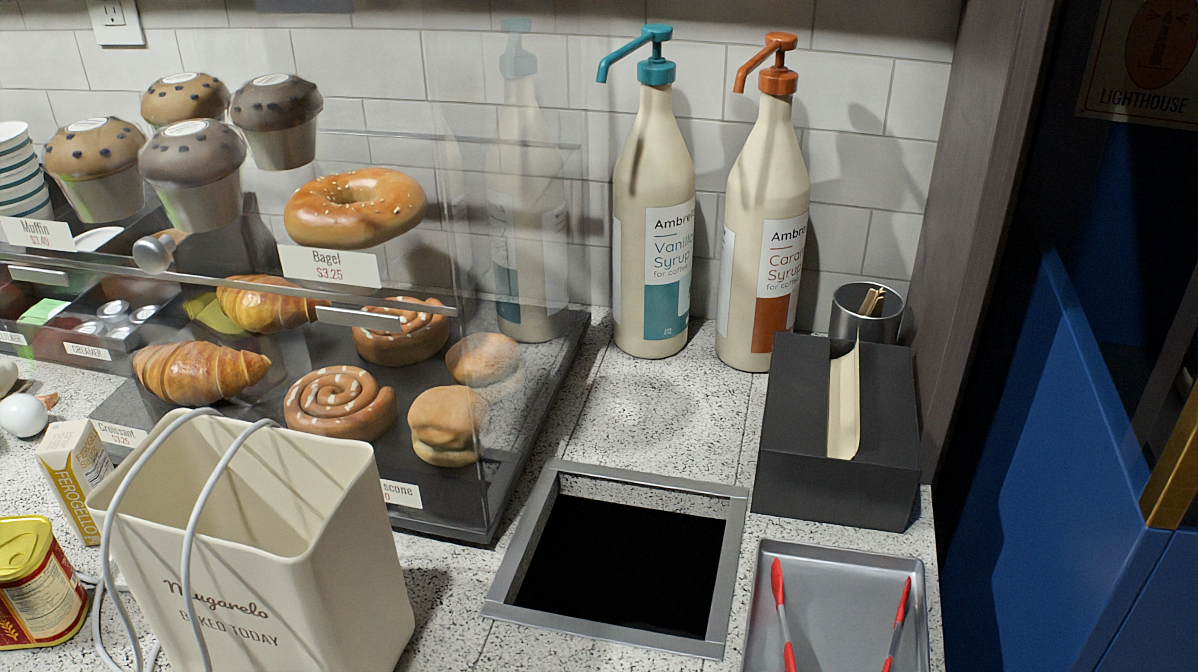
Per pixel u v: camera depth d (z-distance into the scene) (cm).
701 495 69.8
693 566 93.9
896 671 54.2
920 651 55.2
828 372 71.6
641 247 78.1
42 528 54.5
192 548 43.7
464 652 56.4
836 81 74.4
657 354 84.6
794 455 63.2
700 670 55.2
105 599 59.1
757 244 75.2
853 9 70.6
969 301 59.6
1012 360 73.8
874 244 82.2
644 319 82.3
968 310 60.0
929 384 66.4
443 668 55.3
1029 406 67.0
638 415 78.0
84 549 63.2
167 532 43.5
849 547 64.1
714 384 81.8
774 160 71.9
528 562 66.3
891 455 62.7
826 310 87.5
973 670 70.7
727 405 79.1
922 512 67.0
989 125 54.4
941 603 87.2
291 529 55.8
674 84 78.1
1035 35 48.7
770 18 72.7
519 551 64.0
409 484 61.4
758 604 59.4
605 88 79.9
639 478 70.7
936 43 70.4
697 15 74.1
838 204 80.9
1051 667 52.7
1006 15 51.6
